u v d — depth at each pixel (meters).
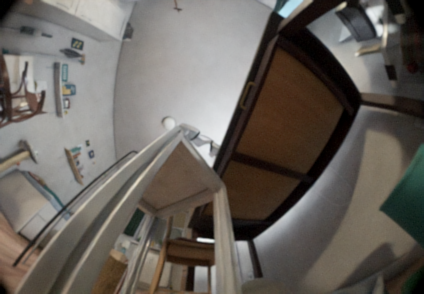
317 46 0.222
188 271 0.512
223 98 1.965
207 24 1.298
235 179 0.490
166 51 1.517
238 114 0.429
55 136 0.793
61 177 0.960
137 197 0.097
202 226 0.837
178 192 0.427
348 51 0.310
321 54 0.243
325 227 0.380
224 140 0.488
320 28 0.490
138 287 1.017
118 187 0.083
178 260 0.535
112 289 0.286
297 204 0.636
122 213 0.074
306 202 0.571
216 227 0.252
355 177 0.311
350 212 0.284
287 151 0.426
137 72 1.653
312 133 0.385
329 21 0.368
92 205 0.054
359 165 0.302
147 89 1.832
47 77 0.436
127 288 0.166
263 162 0.436
